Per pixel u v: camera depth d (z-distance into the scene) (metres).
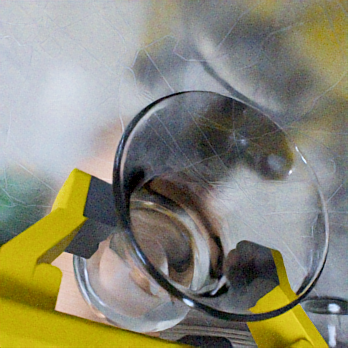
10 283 0.069
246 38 0.088
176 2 0.085
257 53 0.090
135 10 0.089
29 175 0.171
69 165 0.155
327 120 0.101
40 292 0.071
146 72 0.104
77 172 0.100
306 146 0.111
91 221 0.094
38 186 0.178
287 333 0.115
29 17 0.099
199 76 0.101
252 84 0.098
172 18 0.089
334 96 0.094
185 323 0.312
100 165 0.149
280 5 0.079
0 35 0.106
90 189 0.099
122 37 0.097
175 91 0.107
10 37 0.106
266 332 0.120
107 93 0.115
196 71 0.100
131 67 0.104
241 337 0.282
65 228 0.086
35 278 0.073
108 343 0.065
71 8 0.093
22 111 0.133
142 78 0.107
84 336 0.063
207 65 0.097
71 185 0.096
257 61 0.092
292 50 0.087
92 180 0.102
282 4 0.079
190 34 0.091
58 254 0.097
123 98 0.115
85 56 0.105
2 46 0.110
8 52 0.111
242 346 0.277
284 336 0.115
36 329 0.059
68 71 0.112
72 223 0.088
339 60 0.086
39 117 0.134
